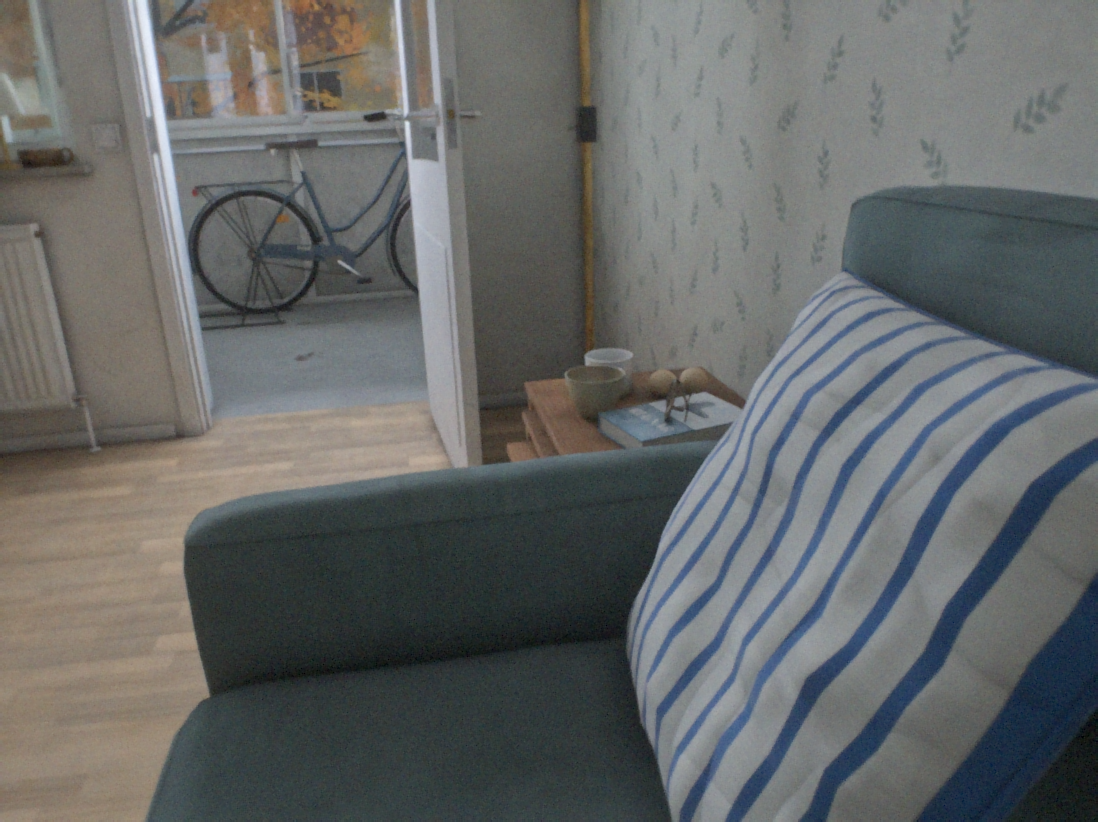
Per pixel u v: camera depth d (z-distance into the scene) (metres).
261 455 2.519
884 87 0.969
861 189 1.045
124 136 2.378
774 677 0.488
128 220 2.459
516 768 0.687
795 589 0.515
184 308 2.615
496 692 0.788
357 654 0.859
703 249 1.635
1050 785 0.538
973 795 0.389
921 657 0.412
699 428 1.165
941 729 0.395
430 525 0.835
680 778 0.543
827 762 0.433
